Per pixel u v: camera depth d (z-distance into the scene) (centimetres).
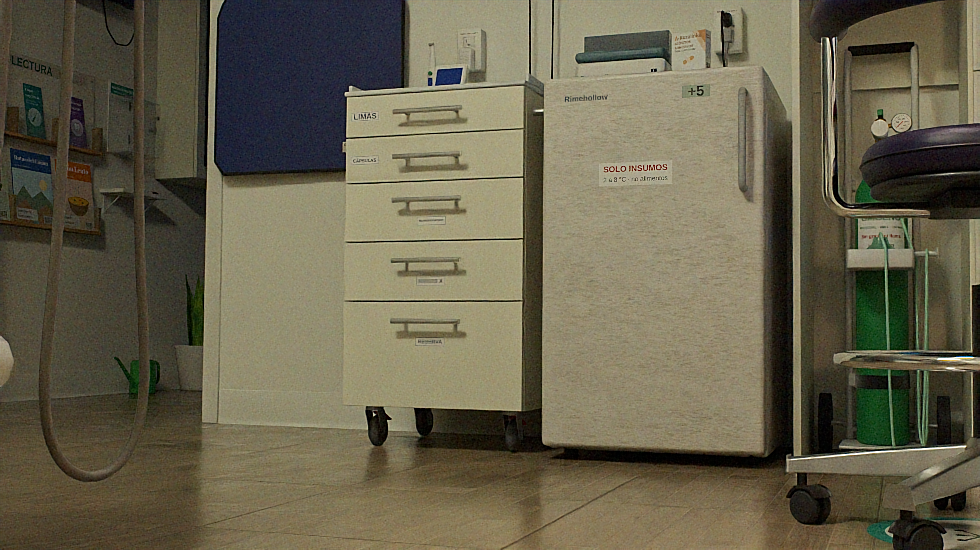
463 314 259.6
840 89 279.3
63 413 369.4
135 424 100.5
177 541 149.9
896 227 250.4
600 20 303.3
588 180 246.9
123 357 489.6
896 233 250.4
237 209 338.8
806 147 262.2
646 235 242.0
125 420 343.7
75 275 461.6
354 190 270.5
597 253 245.4
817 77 281.3
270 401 331.2
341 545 148.0
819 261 281.3
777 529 162.8
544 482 211.2
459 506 181.6
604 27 302.9
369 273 268.1
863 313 252.4
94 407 398.2
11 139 427.4
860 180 278.9
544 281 249.4
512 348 255.2
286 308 331.6
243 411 334.1
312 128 326.5
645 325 241.1
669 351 239.1
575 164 248.1
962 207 153.3
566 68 305.9
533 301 262.3
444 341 260.8
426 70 319.9
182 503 182.3
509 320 255.8
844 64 270.2
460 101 262.3
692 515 174.6
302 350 329.1
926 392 240.9
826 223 281.2
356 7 323.4
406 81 321.9
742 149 231.7
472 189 260.3
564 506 182.5
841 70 279.4
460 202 261.1
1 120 93.0
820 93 283.1
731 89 237.3
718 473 226.8
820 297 280.8
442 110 259.9
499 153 258.5
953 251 271.0
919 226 261.6
